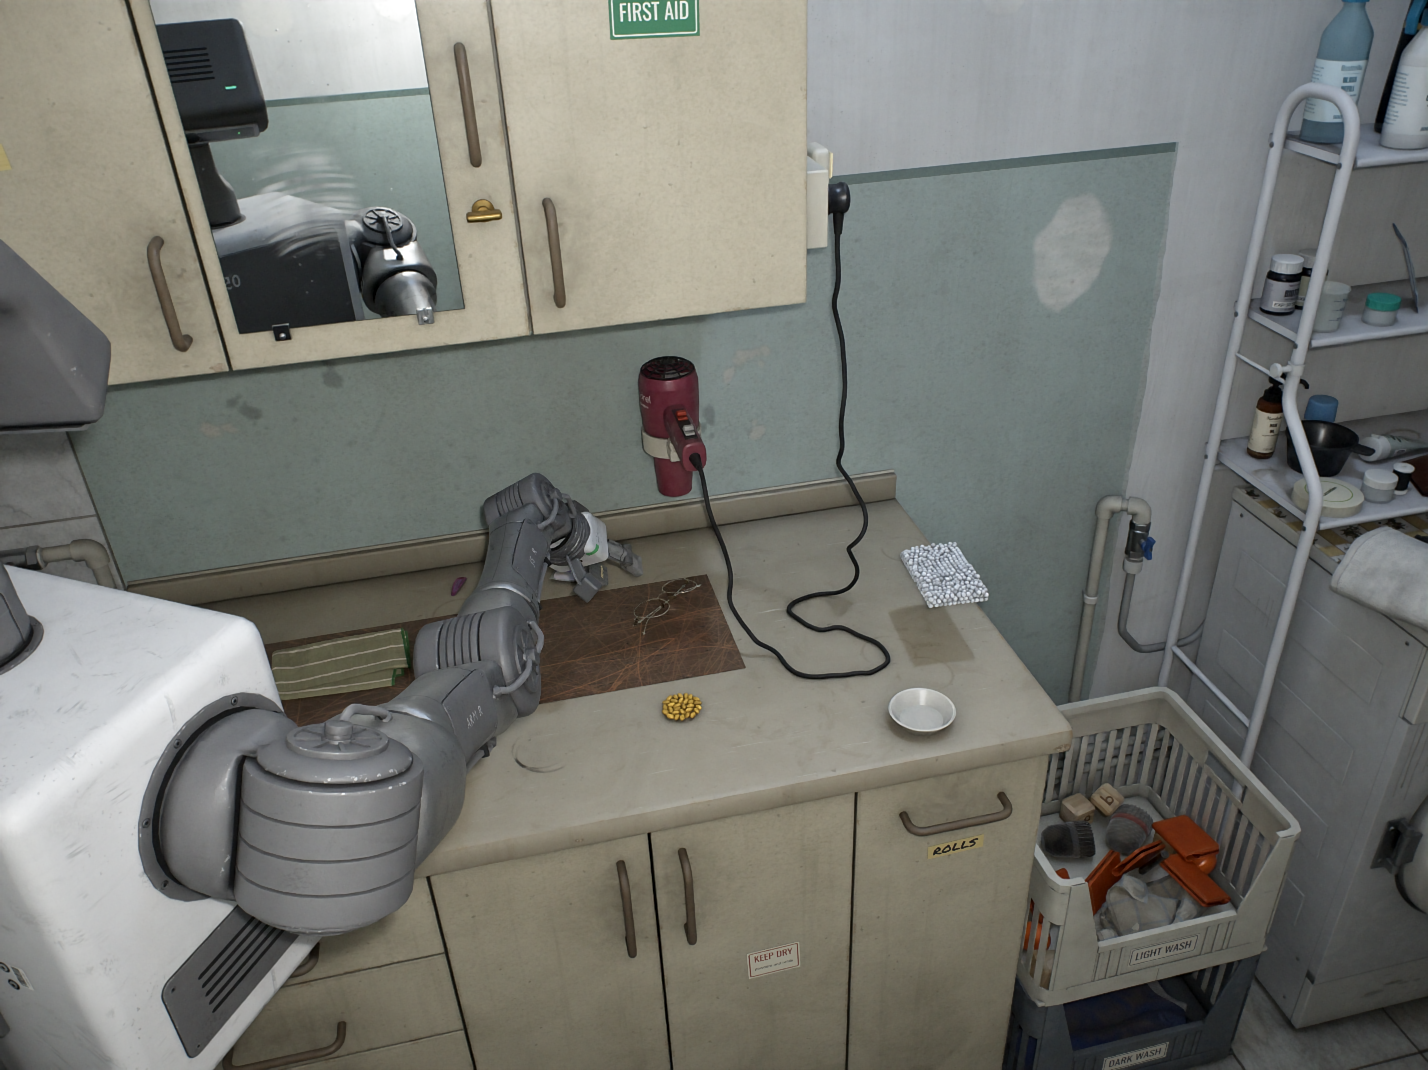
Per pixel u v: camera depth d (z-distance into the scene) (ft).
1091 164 5.319
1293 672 5.903
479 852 4.002
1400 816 5.515
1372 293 5.483
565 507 4.244
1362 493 5.571
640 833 4.137
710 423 5.558
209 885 2.101
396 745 2.194
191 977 2.246
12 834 1.831
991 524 6.262
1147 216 5.522
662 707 4.585
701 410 5.511
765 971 4.789
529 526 3.887
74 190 3.311
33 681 2.117
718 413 5.540
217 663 2.191
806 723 4.464
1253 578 6.101
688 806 4.125
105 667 2.146
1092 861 6.340
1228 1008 5.979
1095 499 6.337
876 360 5.588
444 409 5.215
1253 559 6.081
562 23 3.377
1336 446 5.952
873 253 5.300
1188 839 6.129
